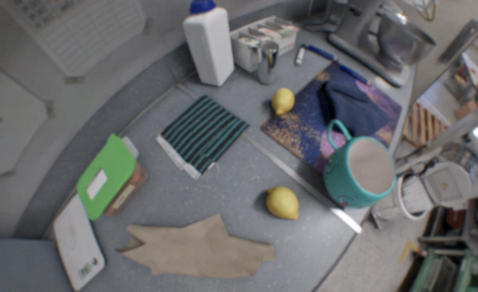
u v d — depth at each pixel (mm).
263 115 390
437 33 520
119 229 291
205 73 392
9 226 162
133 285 246
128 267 261
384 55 426
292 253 280
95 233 282
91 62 220
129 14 214
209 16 255
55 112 206
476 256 452
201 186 329
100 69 248
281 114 364
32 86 137
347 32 461
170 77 404
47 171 239
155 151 360
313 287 253
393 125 381
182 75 431
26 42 93
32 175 202
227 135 362
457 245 695
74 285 210
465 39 385
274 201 271
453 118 1570
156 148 363
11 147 138
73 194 316
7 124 118
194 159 343
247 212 310
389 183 224
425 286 683
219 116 374
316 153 350
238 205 315
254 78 439
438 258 753
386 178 241
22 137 155
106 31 203
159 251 259
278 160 347
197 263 269
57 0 94
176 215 307
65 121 237
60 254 248
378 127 373
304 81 436
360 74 460
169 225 299
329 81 396
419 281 728
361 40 461
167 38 330
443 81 1937
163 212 309
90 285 231
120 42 245
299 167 342
